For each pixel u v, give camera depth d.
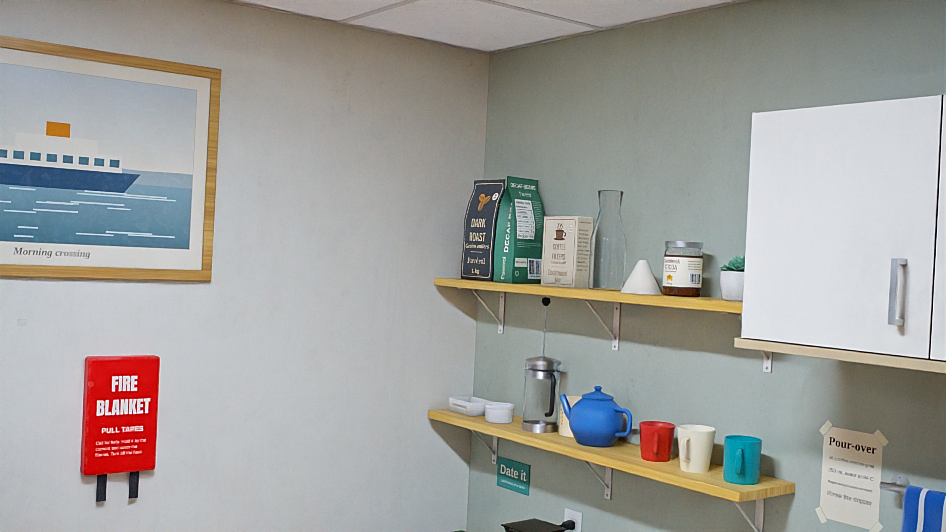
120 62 2.497
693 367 2.515
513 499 3.046
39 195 2.397
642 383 2.648
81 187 2.455
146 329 2.583
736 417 2.405
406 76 3.031
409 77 3.037
